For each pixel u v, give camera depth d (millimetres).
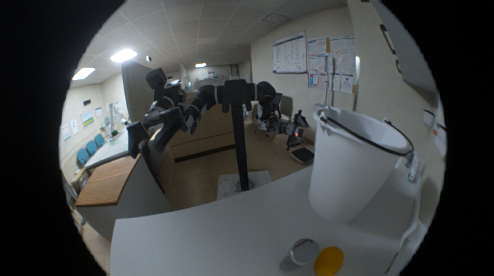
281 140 2742
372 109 844
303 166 1916
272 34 2433
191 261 226
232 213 386
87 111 1382
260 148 2474
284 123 583
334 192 268
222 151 2431
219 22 1743
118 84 2382
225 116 2161
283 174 1789
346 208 260
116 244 169
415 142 447
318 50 1587
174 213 367
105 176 560
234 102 598
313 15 1253
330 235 277
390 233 184
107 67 1339
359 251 195
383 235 195
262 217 370
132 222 284
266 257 252
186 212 378
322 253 201
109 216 376
